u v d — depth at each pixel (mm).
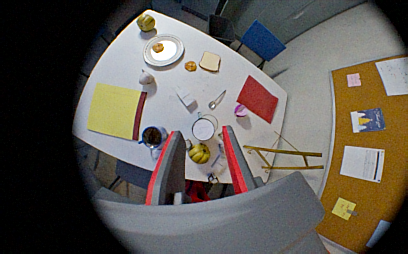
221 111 476
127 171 338
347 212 204
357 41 327
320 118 523
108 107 169
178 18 775
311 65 688
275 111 703
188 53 369
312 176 440
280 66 1094
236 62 524
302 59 800
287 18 777
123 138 217
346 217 194
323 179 373
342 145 359
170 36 294
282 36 1061
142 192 603
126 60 198
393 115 161
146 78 242
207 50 423
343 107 401
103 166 354
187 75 378
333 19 502
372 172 194
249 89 565
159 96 312
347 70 400
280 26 918
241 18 928
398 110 140
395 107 154
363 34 274
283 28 933
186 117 383
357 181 236
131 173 354
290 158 610
